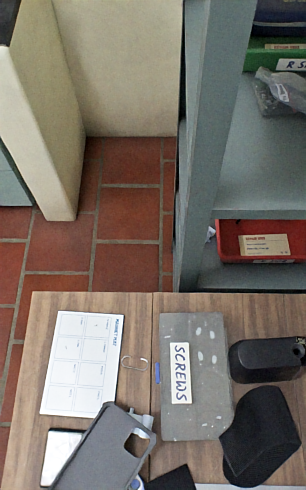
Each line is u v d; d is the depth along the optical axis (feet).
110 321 1.972
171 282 4.861
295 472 1.680
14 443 1.756
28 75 3.410
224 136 1.173
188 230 1.709
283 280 2.404
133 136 5.873
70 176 4.928
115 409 1.697
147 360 1.898
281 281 2.401
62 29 4.351
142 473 1.693
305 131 1.729
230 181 1.625
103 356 1.899
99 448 1.643
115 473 1.603
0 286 4.895
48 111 3.993
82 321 1.976
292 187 1.605
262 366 1.634
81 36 4.422
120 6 4.103
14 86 3.247
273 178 1.626
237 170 1.648
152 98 5.206
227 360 1.851
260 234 2.529
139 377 1.865
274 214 1.591
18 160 4.123
